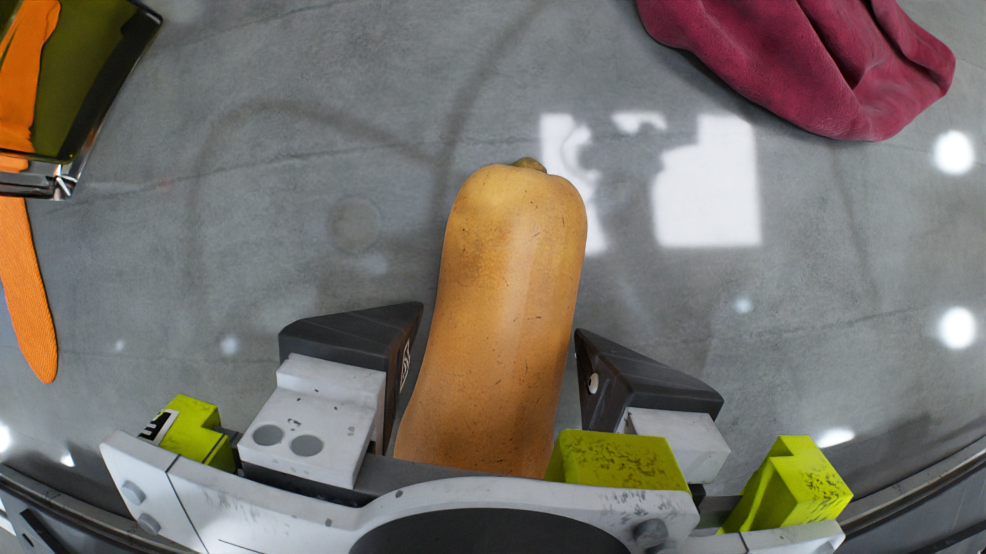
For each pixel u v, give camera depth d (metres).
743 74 0.151
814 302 0.175
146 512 0.064
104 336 0.182
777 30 0.136
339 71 0.170
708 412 0.096
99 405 0.185
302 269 0.177
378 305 0.178
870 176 0.169
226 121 0.172
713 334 0.177
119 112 0.172
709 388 0.101
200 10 0.168
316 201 0.175
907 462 0.181
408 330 0.117
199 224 0.176
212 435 0.078
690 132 0.170
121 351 0.182
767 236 0.173
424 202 0.174
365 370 0.090
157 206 0.176
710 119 0.170
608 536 0.059
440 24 0.168
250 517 0.061
